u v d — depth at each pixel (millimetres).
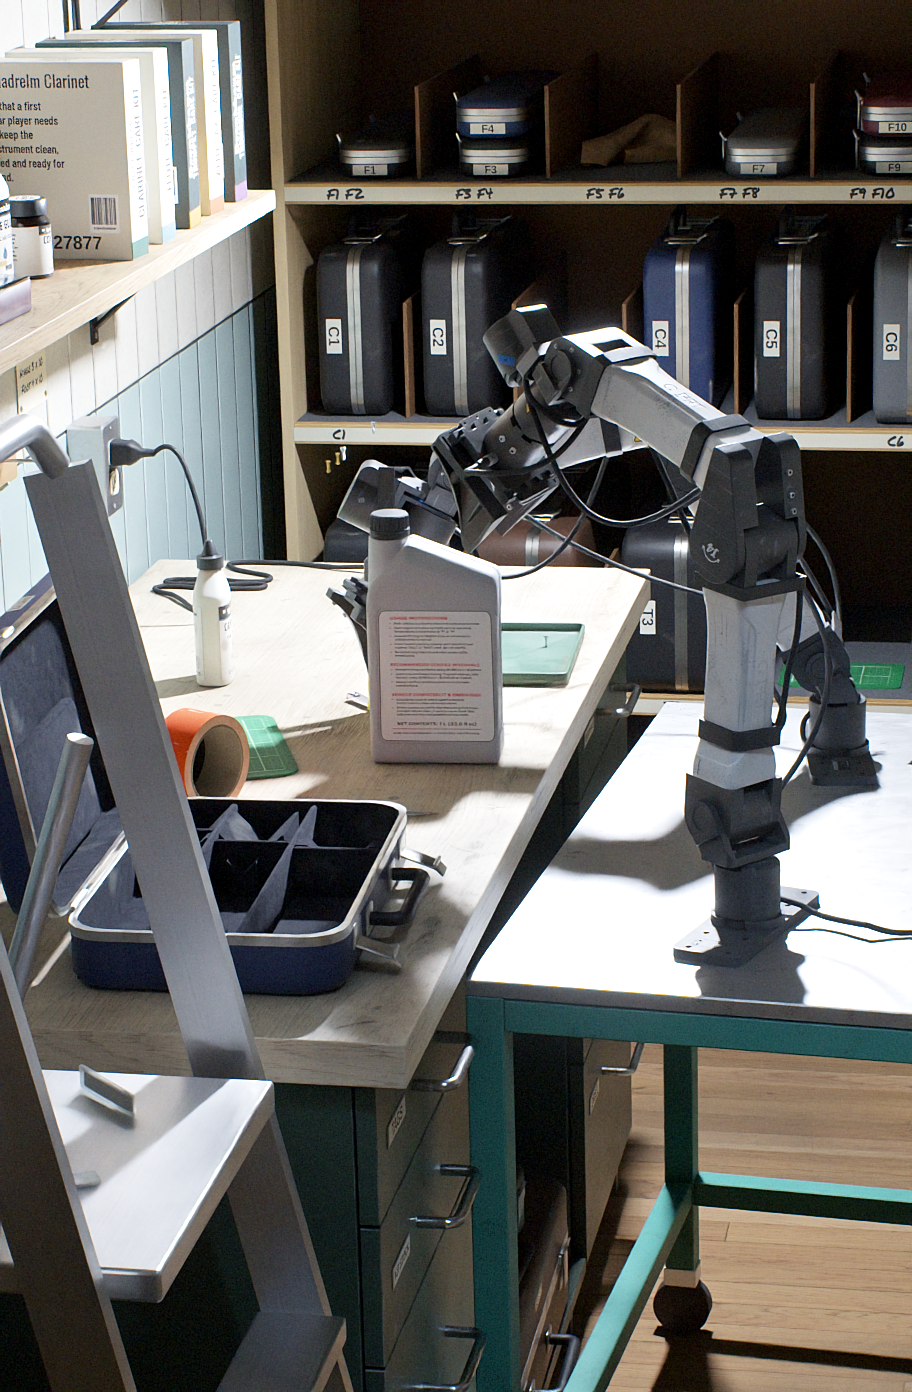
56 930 2998
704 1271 4215
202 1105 2556
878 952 3056
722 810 3069
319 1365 2608
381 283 4786
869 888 3224
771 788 3091
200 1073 2652
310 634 3959
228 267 4698
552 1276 3753
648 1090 4777
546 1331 3713
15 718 2922
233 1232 2810
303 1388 2572
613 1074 4116
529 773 3409
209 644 3733
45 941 2971
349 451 5199
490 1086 3041
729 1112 4692
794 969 3020
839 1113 4678
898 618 5216
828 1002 2940
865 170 4617
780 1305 4120
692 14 5088
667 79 5122
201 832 3092
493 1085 3040
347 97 5118
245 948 2812
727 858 3065
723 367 4885
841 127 5094
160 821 2597
